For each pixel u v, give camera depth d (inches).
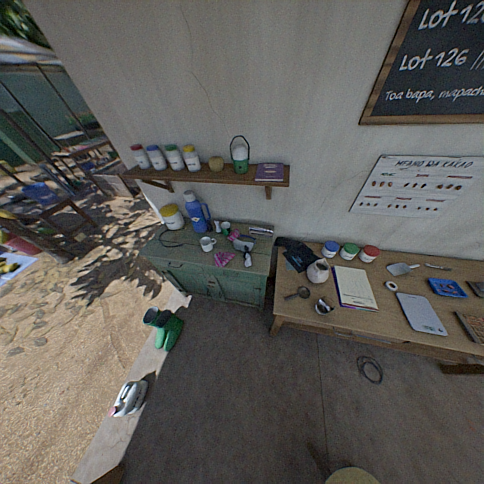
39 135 207.65
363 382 49.61
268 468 39.68
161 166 36.25
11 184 173.75
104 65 28.97
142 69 28.29
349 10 19.84
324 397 47.78
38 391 52.32
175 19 23.25
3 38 253.72
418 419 43.87
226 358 55.69
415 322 33.50
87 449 43.28
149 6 22.85
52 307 72.40
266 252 42.84
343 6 19.72
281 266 45.81
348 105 26.29
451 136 26.52
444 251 44.36
